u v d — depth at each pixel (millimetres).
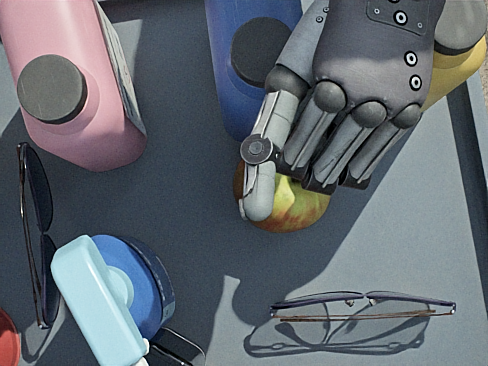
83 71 543
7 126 738
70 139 554
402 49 443
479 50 557
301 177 483
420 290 730
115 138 593
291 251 732
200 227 733
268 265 731
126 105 608
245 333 727
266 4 552
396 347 727
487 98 1608
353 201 734
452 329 728
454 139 738
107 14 744
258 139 447
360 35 439
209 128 738
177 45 742
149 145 737
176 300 729
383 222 733
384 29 442
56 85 513
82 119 541
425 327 728
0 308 726
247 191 441
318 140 469
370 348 727
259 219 440
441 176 736
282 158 477
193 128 738
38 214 672
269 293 729
